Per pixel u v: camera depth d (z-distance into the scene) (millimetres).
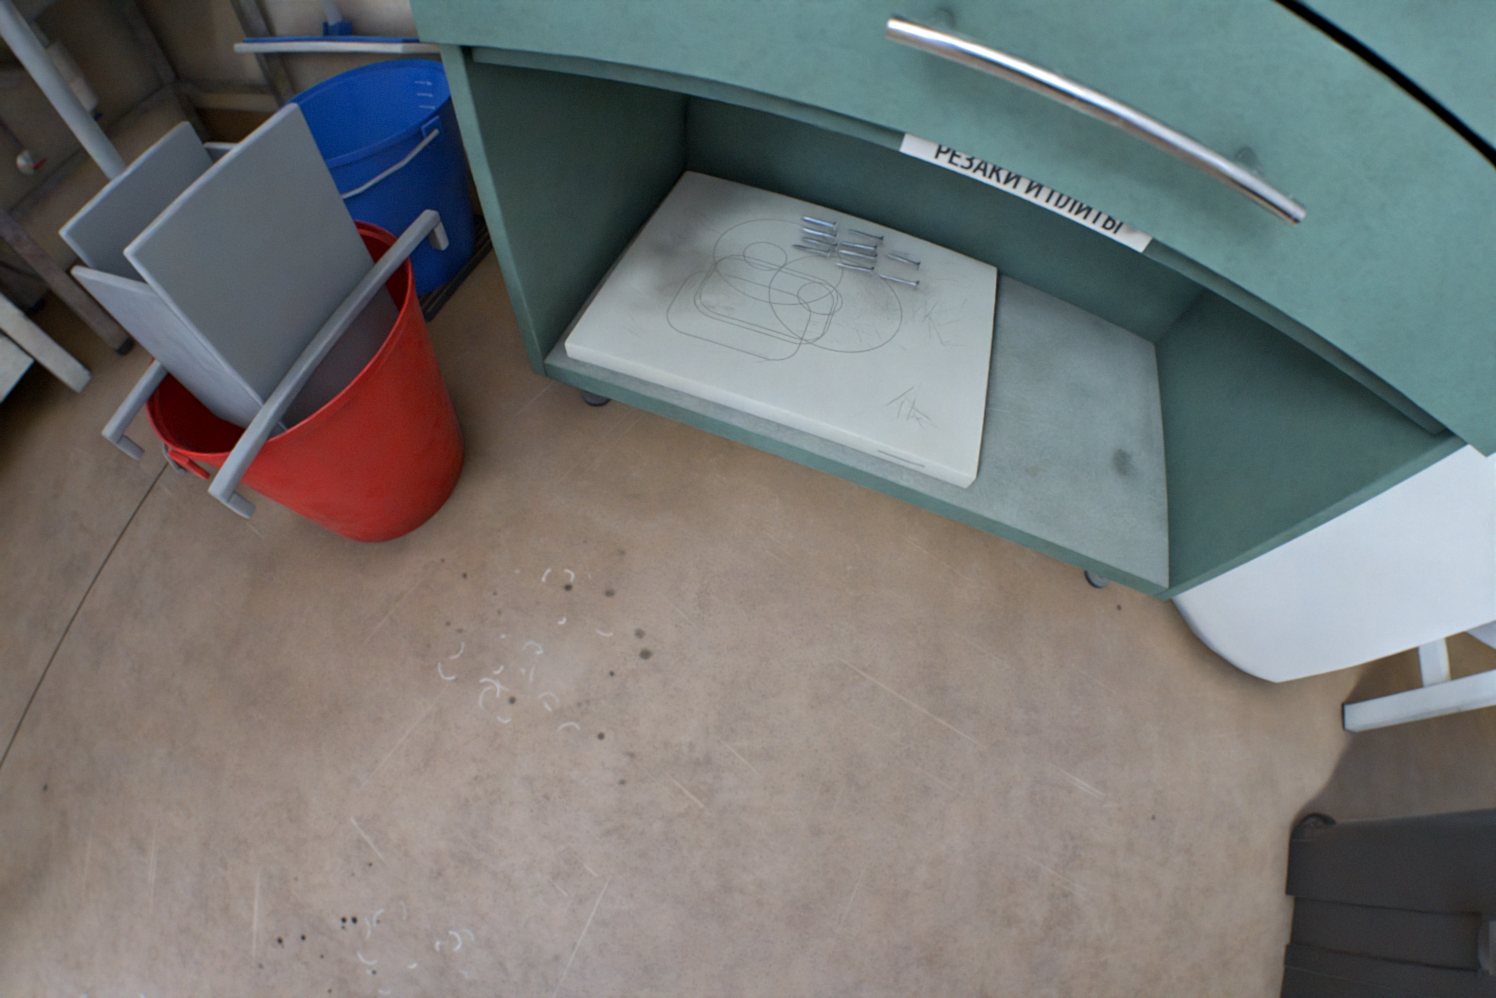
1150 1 164
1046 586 679
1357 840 455
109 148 248
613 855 505
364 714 527
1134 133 185
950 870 528
